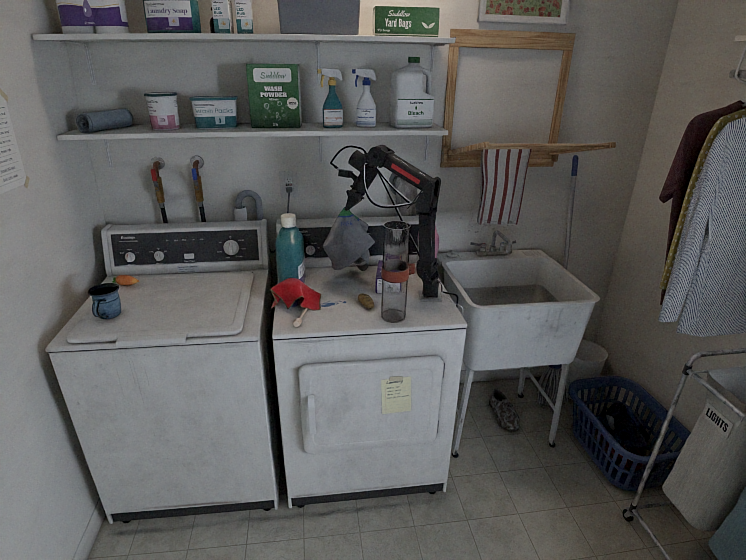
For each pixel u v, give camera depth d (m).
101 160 1.998
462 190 2.277
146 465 1.741
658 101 2.185
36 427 1.505
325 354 1.629
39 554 1.471
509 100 2.119
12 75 1.450
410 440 1.820
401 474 1.939
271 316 2.089
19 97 1.485
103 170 2.017
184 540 1.841
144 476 1.763
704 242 1.430
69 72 1.821
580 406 2.221
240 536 1.864
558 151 2.081
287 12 1.641
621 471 2.027
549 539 1.867
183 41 1.835
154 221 2.143
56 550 1.570
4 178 1.397
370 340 1.628
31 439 1.474
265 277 1.975
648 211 2.295
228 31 1.681
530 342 1.986
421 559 1.788
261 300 1.789
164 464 1.750
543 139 2.219
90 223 1.966
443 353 1.695
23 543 1.393
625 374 2.523
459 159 2.188
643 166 2.313
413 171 1.646
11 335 1.403
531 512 1.982
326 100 1.846
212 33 1.619
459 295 2.039
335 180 2.174
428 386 1.717
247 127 1.884
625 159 2.319
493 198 2.015
